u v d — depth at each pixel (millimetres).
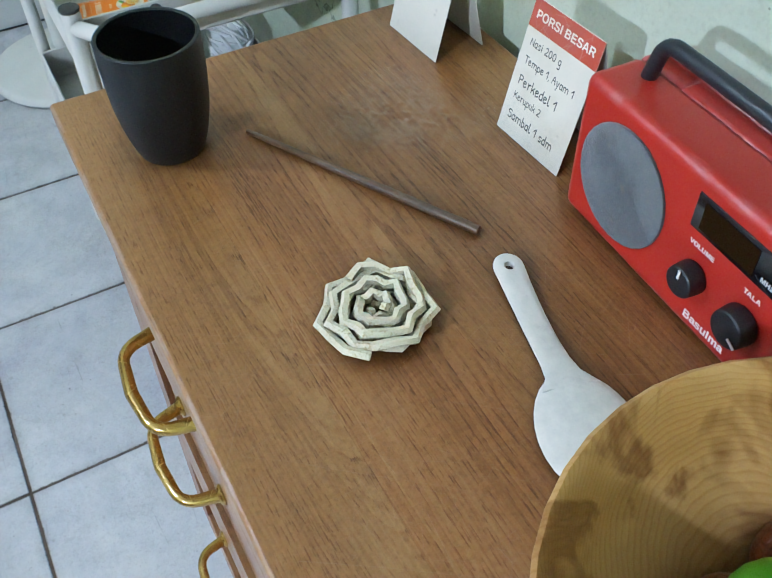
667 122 556
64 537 1378
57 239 1859
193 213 688
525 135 735
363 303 598
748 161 528
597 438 429
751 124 554
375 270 621
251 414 553
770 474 470
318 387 567
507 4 859
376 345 572
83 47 936
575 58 669
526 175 715
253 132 752
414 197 698
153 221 682
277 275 639
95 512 1407
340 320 590
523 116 733
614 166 599
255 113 781
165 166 729
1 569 1342
